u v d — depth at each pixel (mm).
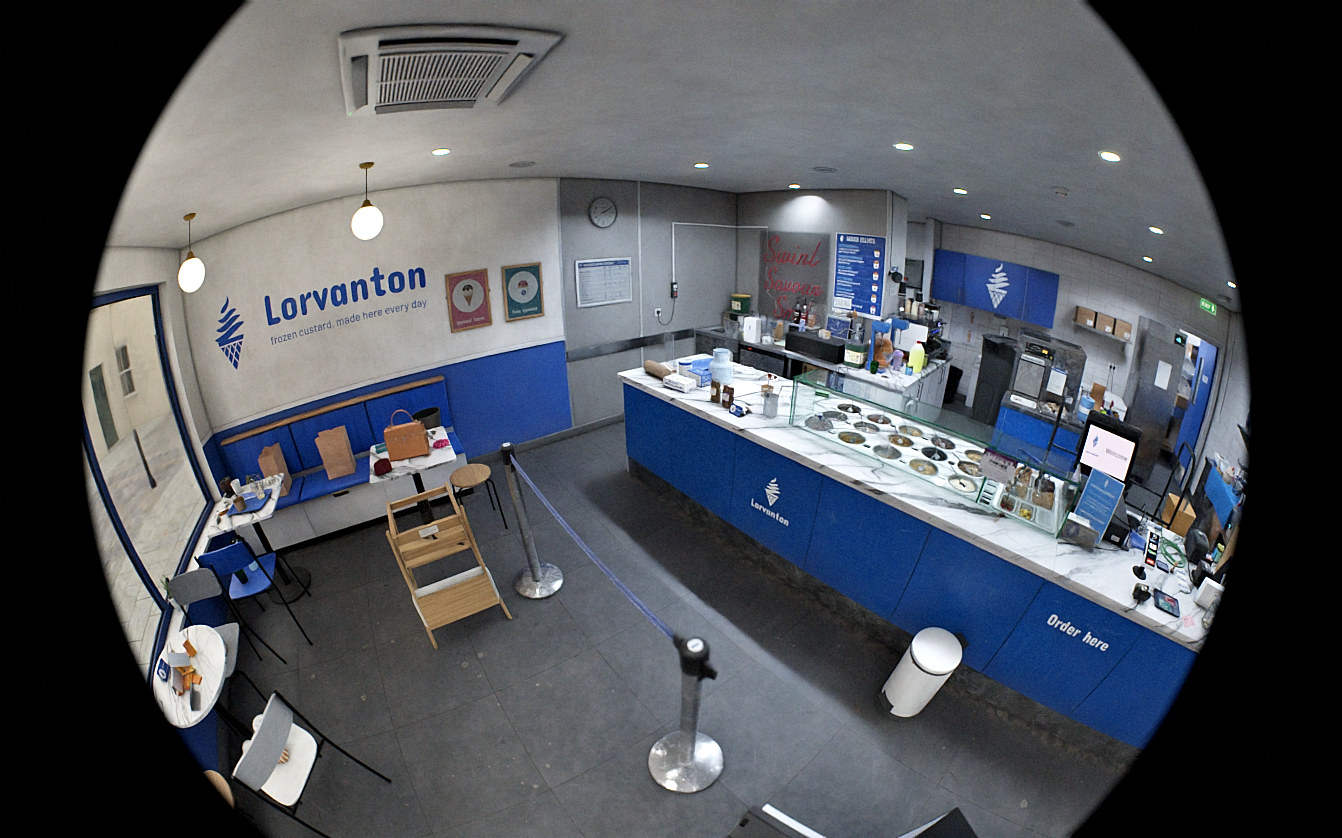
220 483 1561
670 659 1859
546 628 2022
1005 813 649
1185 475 2053
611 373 4361
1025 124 897
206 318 1642
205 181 742
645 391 3076
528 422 3910
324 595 1927
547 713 1521
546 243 3463
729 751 1353
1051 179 1353
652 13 756
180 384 1426
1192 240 711
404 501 1894
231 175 872
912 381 3081
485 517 2950
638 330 4411
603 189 3617
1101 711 675
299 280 2169
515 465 1937
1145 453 2379
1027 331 2724
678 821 1042
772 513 2320
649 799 1142
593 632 2019
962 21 484
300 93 633
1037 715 999
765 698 1604
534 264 3446
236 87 376
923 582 1575
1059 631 978
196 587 909
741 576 2420
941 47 654
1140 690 509
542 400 3940
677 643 1005
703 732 1455
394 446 2214
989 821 657
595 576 2434
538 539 2748
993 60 593
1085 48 275
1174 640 422
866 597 1868
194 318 1551
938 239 4702
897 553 1680
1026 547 1158
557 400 4047
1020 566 1159
